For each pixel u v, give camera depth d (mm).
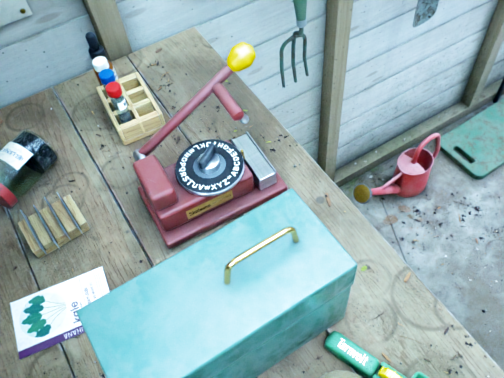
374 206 1785
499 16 1638
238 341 480
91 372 618
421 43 1551
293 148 799
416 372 570
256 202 727
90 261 704
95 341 487
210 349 477
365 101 1613
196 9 1023
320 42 1298
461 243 1686
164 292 512
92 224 738
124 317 499
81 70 980
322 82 1411
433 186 1820
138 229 729
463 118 1993
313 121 1530
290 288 507
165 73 909
